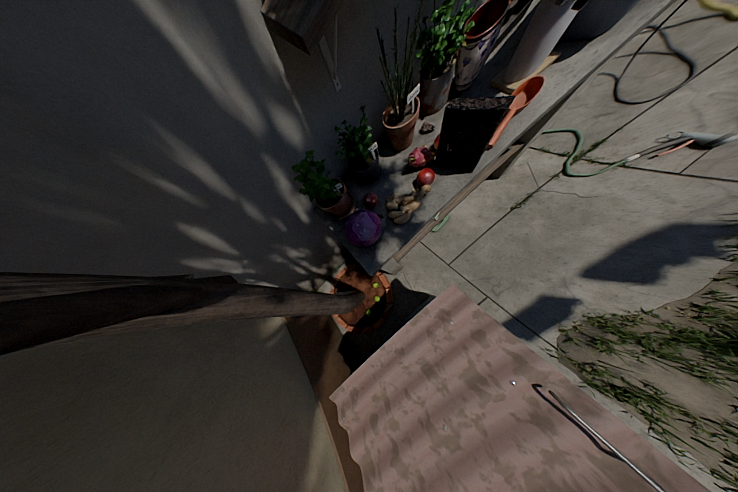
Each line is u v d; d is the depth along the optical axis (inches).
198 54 15.78
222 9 15.44
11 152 15.35
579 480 20.30
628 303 40.31
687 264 40.08
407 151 29.60
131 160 17.31
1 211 16.85
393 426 27.46
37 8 13.19
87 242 19.81
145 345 25.42
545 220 47.30
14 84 14.05
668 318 38.92
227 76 17.05
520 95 24.81
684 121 45.86
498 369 22.63
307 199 31.91
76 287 8.29
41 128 15.10
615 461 19.66
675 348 37.70
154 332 26.69
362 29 21.36
